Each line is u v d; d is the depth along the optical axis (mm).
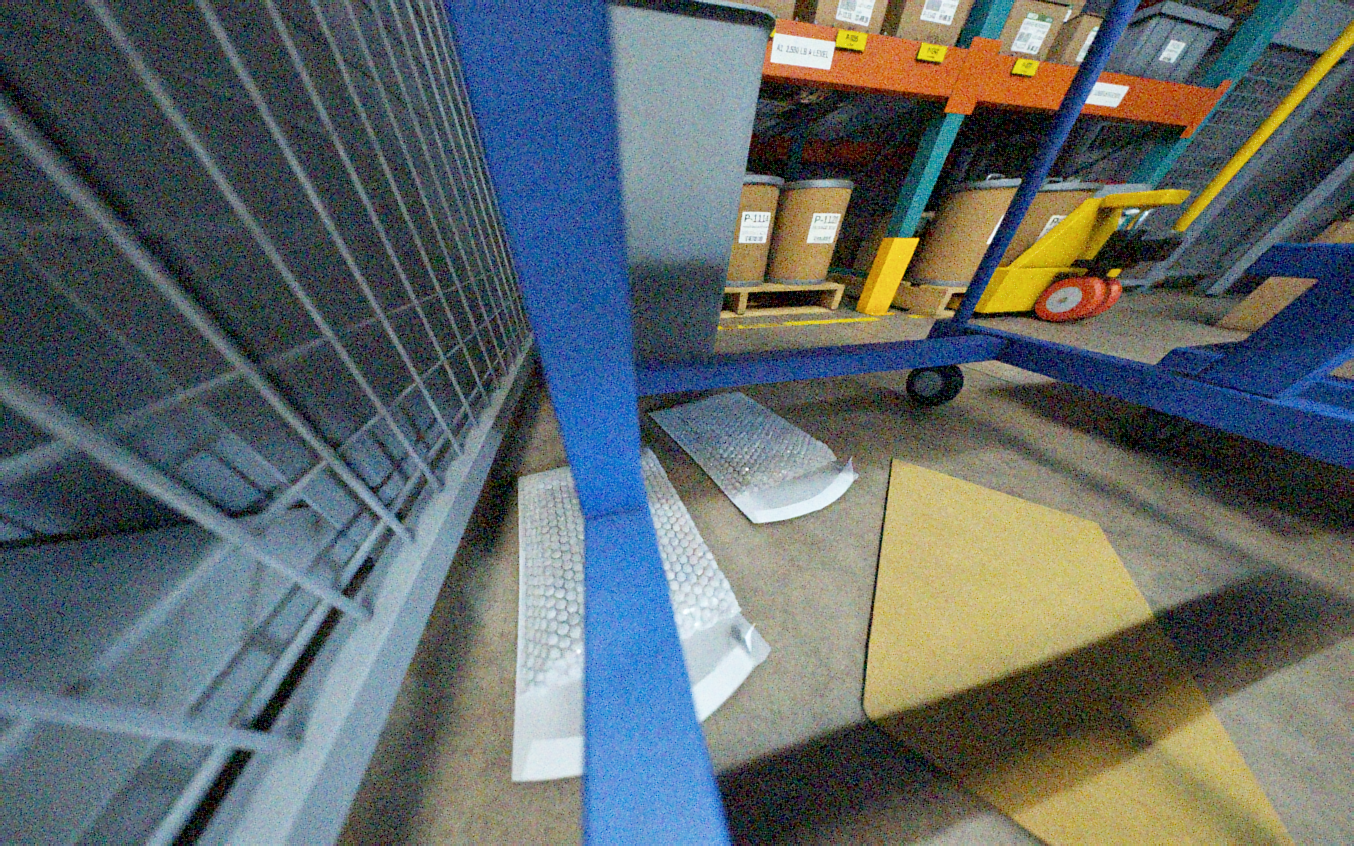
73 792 113
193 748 134
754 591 295
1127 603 282
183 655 150
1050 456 479
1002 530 350
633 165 460
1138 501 398
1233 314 1148
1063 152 2110
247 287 176
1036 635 255
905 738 205
